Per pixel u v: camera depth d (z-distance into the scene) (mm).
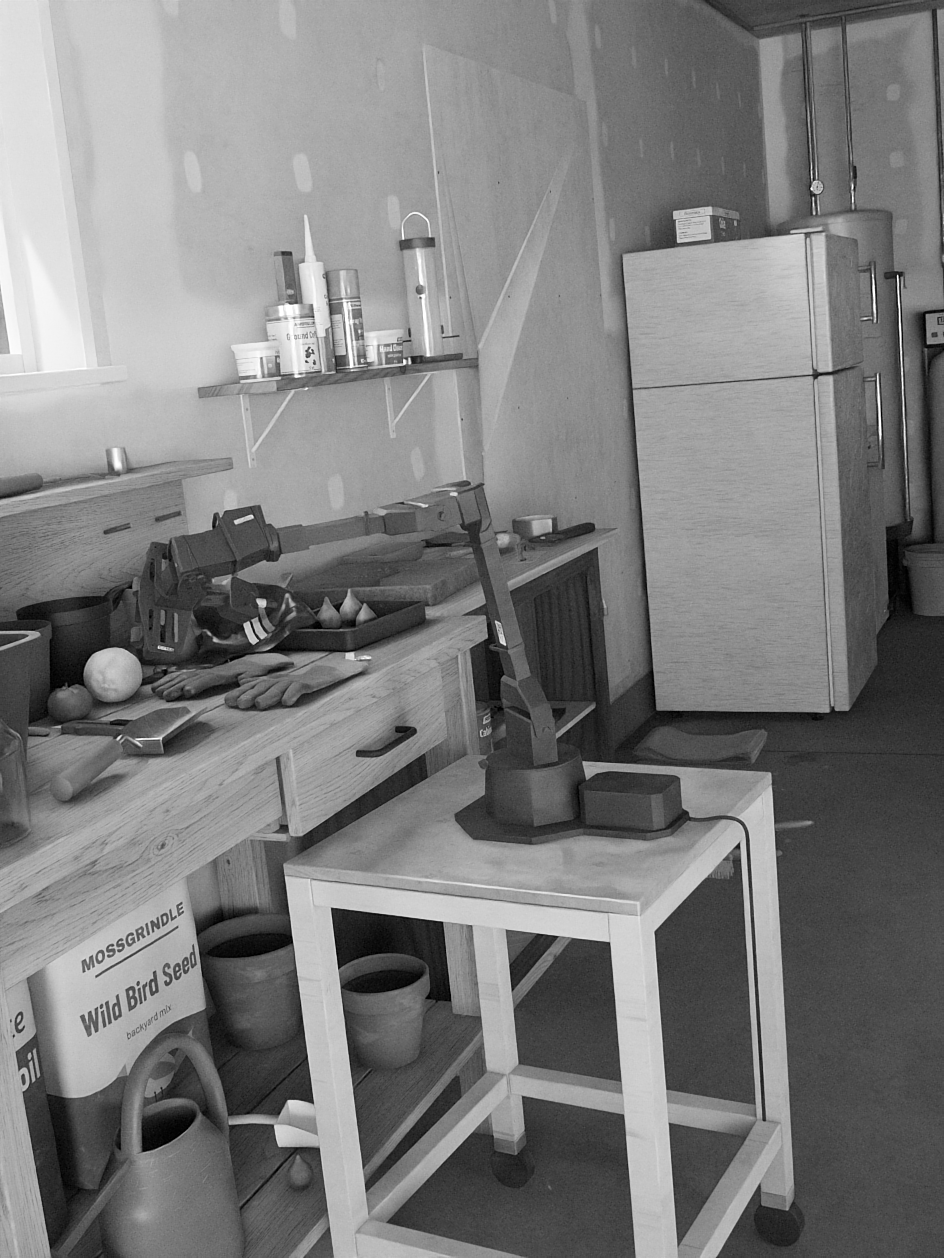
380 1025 2246
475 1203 2278
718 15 6126
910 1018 2736
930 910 3218
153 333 2467
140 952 2065
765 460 4677
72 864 1397
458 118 3625
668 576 4887
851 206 6573
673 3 5485
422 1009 2290
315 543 1713
